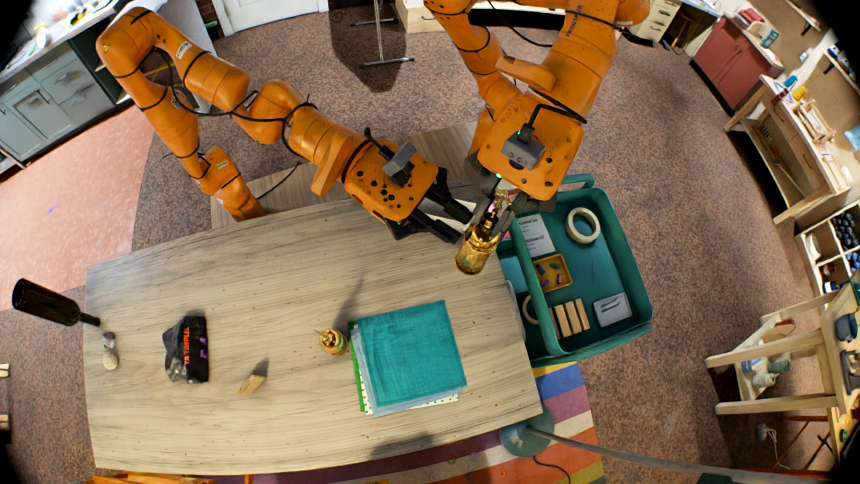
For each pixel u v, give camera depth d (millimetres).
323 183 416
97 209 1548
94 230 1495
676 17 2564
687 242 1735
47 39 965
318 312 726
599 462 1267
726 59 2106
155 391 615
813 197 1455
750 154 2210
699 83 2513
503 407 677
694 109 2290
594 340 791
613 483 1225
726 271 1688
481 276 781
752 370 1172
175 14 1213
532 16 2495
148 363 637
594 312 820
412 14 2062
